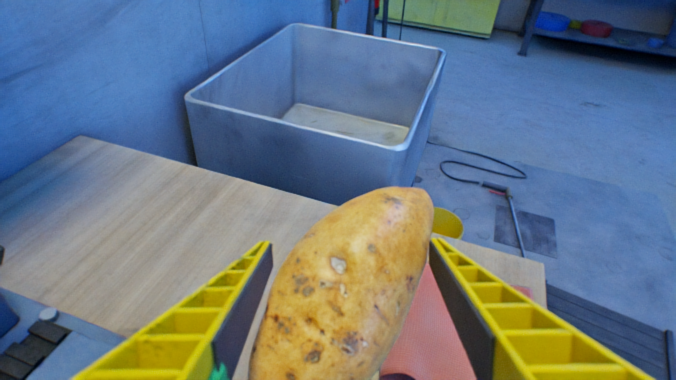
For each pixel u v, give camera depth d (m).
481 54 3.529
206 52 0.872
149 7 0.691
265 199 0.531
